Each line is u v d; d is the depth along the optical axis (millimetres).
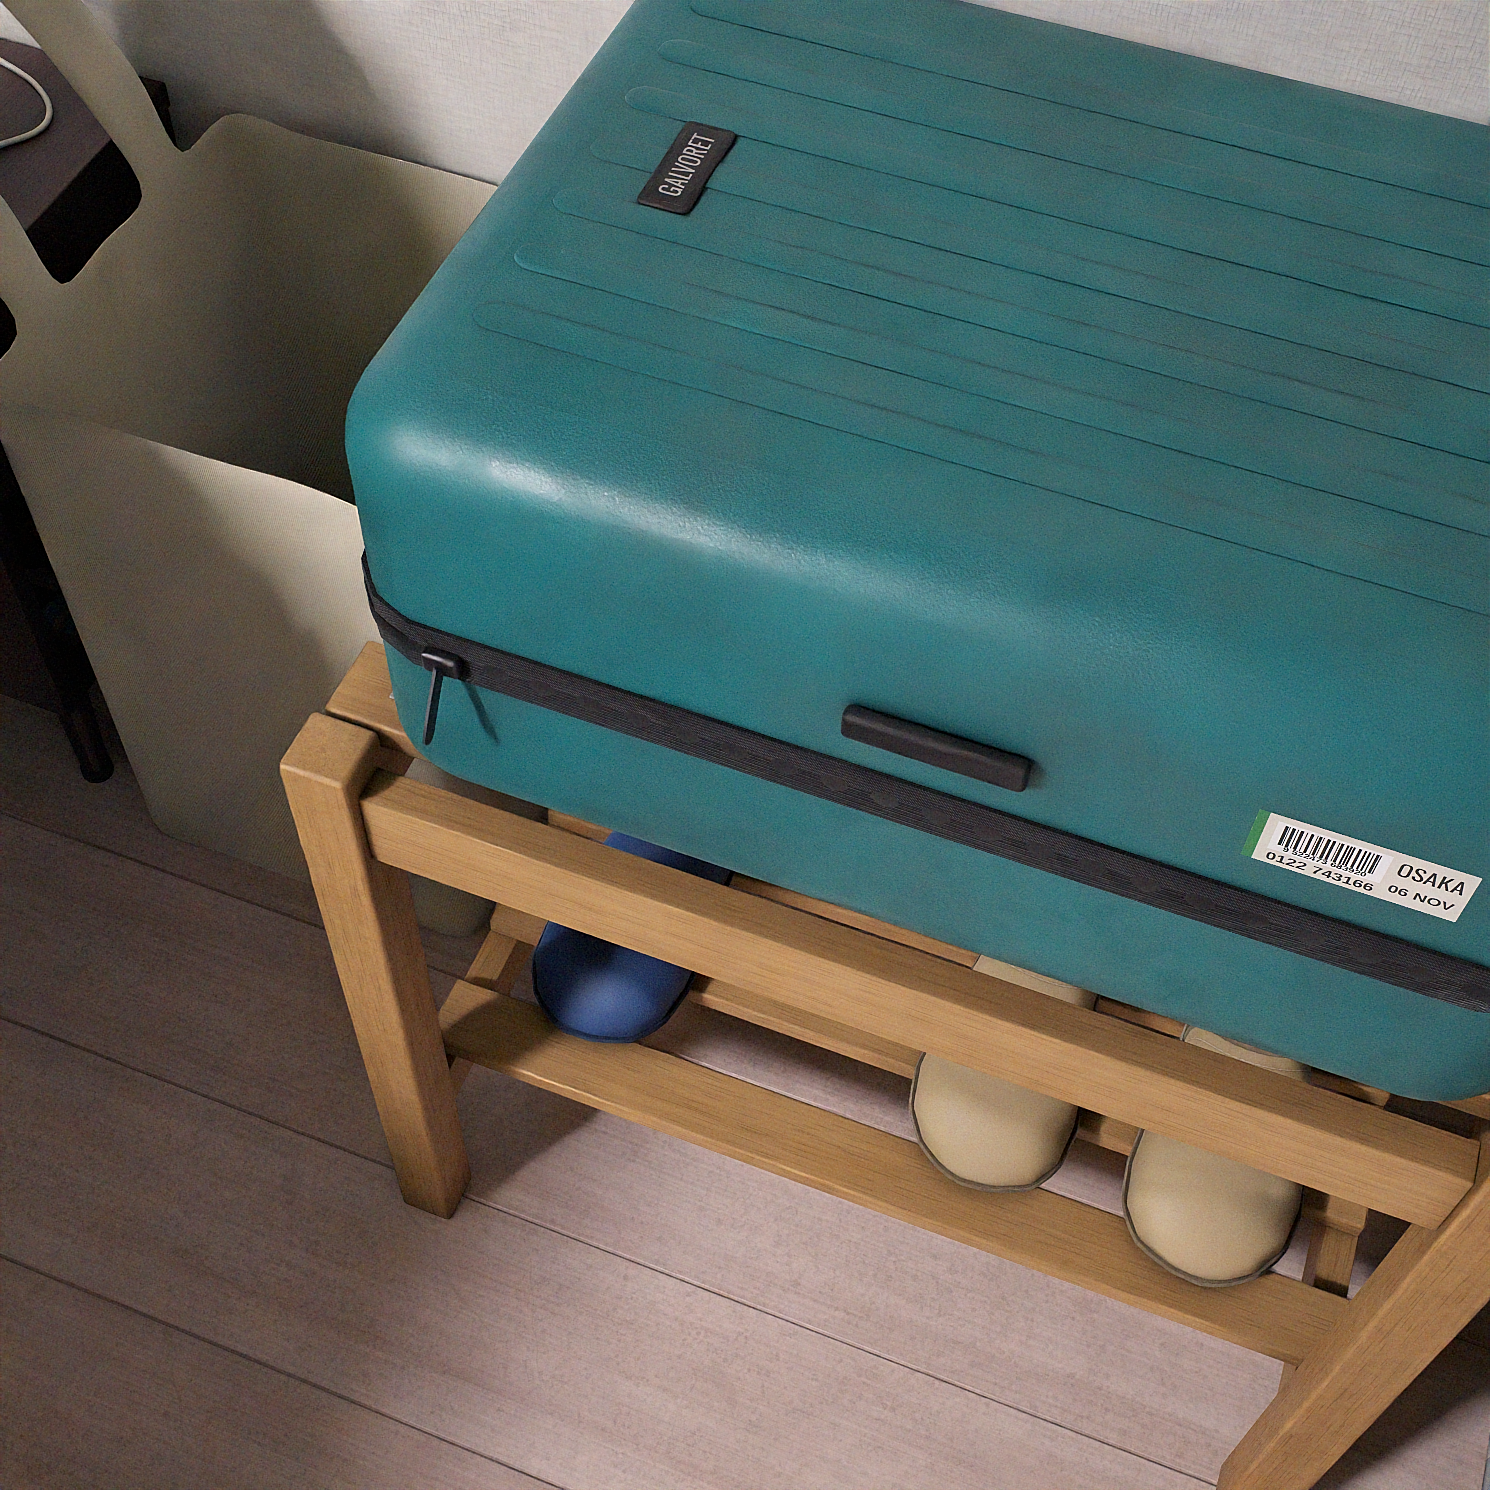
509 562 702
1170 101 799
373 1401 1195
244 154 1255
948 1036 849
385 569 741
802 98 794
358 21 1158
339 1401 1195
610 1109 1161
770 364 699
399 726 885
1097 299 724
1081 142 779
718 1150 1148
